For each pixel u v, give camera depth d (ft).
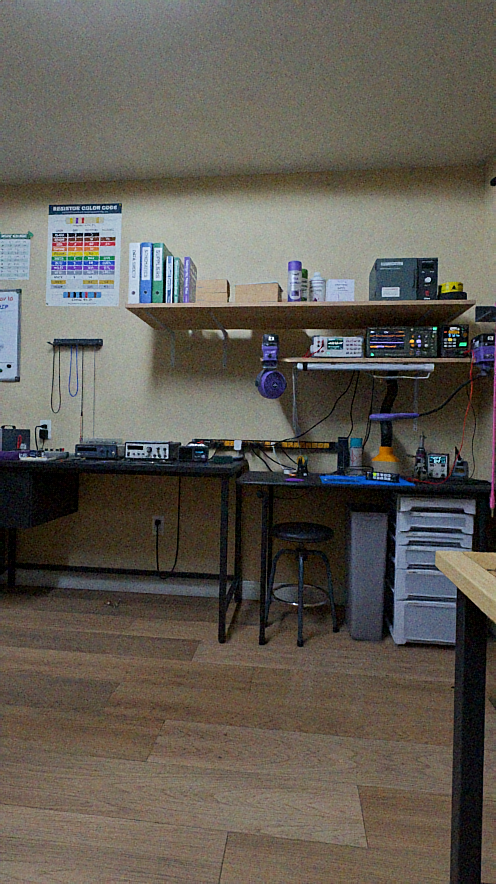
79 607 7.846
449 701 5.289
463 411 8.001
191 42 5.581
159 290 6.920
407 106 6.588
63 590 8.654
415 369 6.807
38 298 8.882
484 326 7.823
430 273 6.523
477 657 2.547
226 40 5.542
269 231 8.371
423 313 6.844
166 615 7.583
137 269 6.944
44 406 8.877
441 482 6.607
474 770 2.551
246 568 8.444
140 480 8.666
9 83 6.308
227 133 7.267
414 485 6.355
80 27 5.405
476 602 2.139
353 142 7.425
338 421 8.244
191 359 8.545
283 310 6.841
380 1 5.003
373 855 3.331
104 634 6.833
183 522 8.575
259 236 8.392
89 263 8.759
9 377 8.922
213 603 8.157
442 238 8.029
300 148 7.610
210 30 5.409
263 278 8.387
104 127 7.185
